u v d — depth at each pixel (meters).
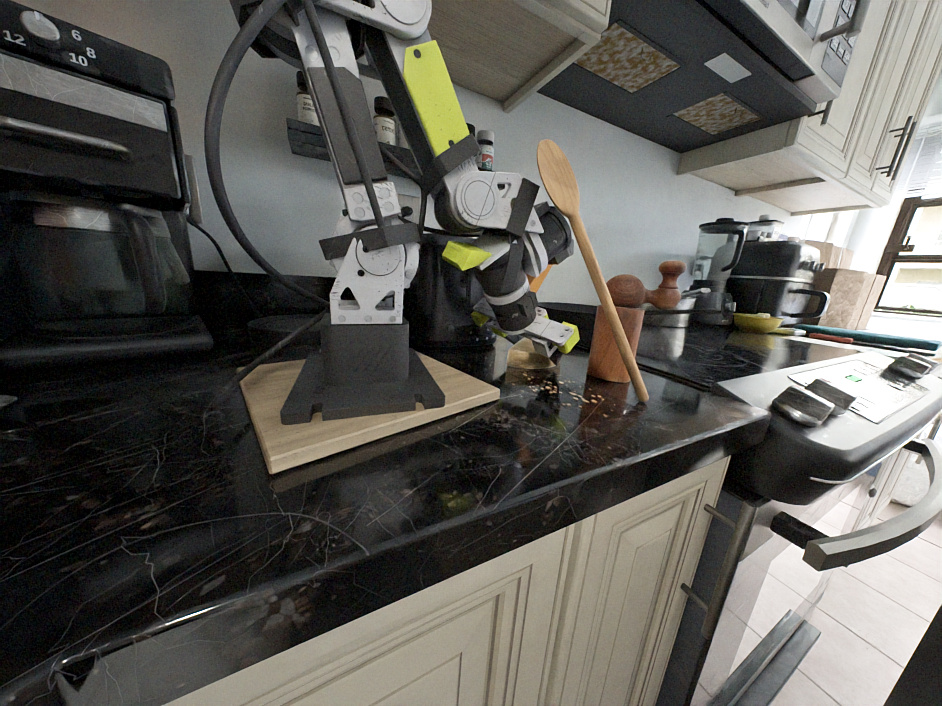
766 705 0.642
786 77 0.721
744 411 0.343
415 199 0.734
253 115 0.571
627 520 0.298
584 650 0.320
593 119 0.915
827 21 0.666
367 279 0.265
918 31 1.065
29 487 0.168
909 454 1.309
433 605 0.199
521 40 0.567
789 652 0.739
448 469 0.207
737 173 1.135
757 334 0.931
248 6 0.203
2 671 0.096
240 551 0.140
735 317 1.035
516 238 0.318
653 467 0.250
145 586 0.123
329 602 0.139
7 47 0.261
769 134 0.902
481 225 0.294
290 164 0.613
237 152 0.573
